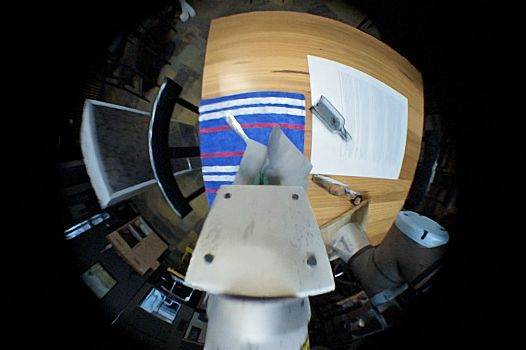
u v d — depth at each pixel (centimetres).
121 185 22.8
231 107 17.1
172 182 29.9
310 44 10.2
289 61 12.8
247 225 6.4
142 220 139.9
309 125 17.4
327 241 24.8
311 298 240.6
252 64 13.7
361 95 12.7
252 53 12.6
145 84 64.5
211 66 14.0
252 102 16.6
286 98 15.7
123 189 23.5
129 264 76.9
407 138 12.6
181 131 66.1
